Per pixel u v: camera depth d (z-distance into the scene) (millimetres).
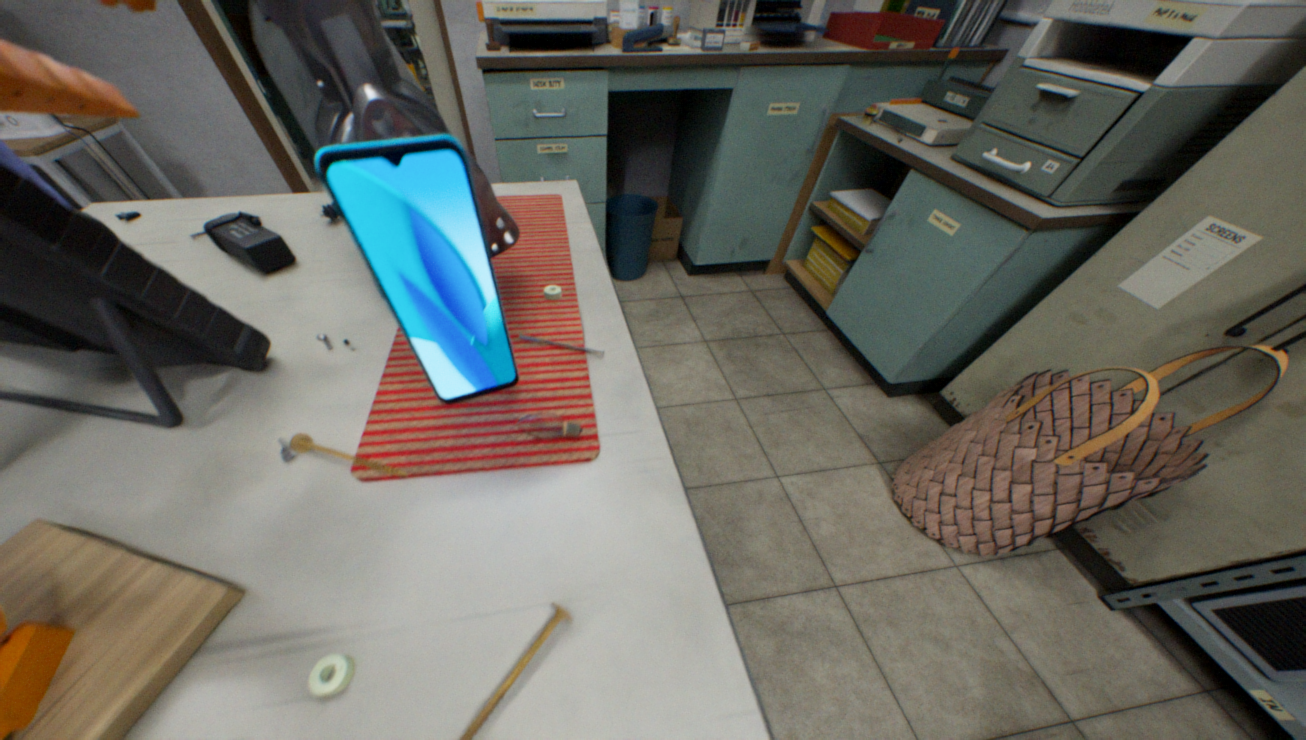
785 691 840
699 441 1266
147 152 1593
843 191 1509
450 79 1635
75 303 232
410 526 242
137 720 181
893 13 1375
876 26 1211
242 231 416
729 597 961
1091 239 938
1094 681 856
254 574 223
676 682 192
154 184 1682
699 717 183
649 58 1178
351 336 360
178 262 441
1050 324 985
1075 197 868
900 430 1303
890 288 1263
